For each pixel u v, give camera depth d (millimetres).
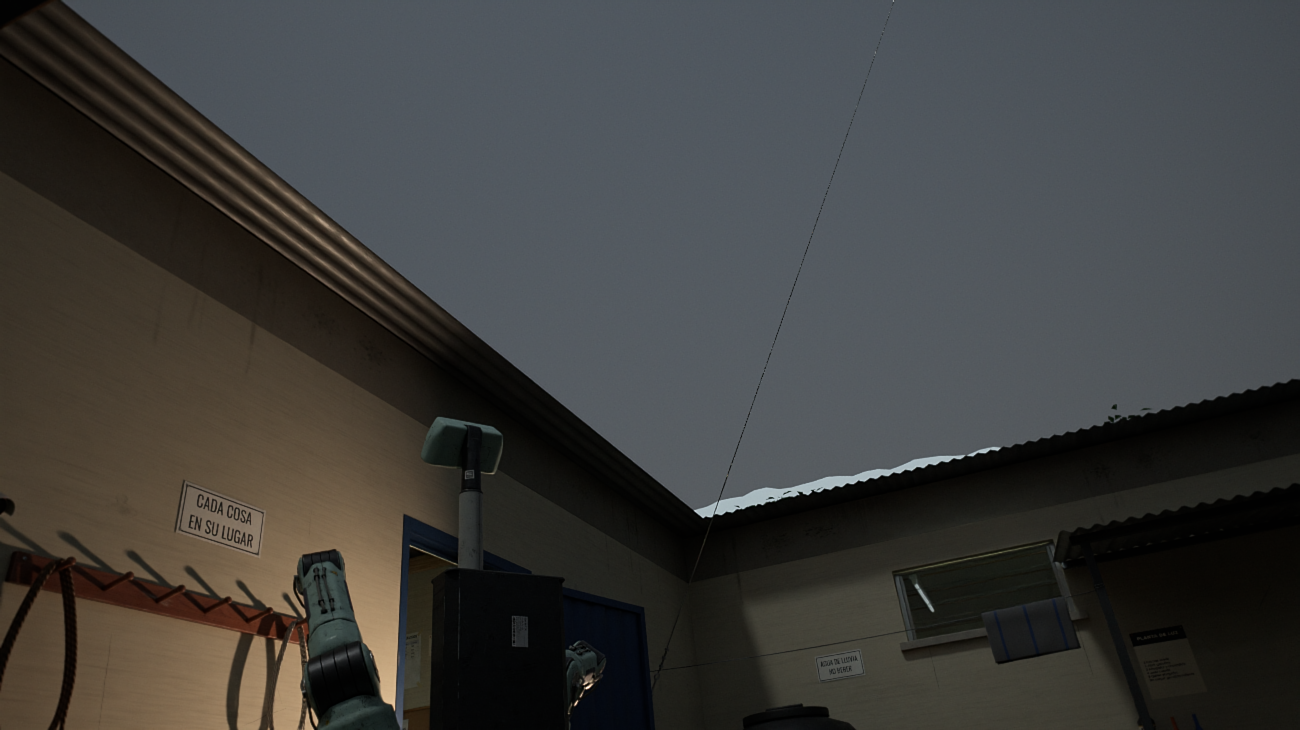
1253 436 5215
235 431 2667
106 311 2357
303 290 3139
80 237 2344
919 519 5751
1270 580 4885
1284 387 5062
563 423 4522
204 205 2798
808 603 5797
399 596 3181
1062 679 5064
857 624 5623
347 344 3292
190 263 2677
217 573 2464
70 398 2192
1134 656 4978
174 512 2386
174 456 2435
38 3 254
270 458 2771
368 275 3260
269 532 2684
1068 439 5455
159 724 2179
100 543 2163
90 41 2267
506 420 4307
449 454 1985
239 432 2680
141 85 2398
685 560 6252
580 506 4842
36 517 2033
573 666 1930
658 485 5413
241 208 2862
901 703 5332
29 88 2320
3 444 2008
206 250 2754
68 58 2297
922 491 5820
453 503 3675
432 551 3525
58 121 2376
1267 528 4925
